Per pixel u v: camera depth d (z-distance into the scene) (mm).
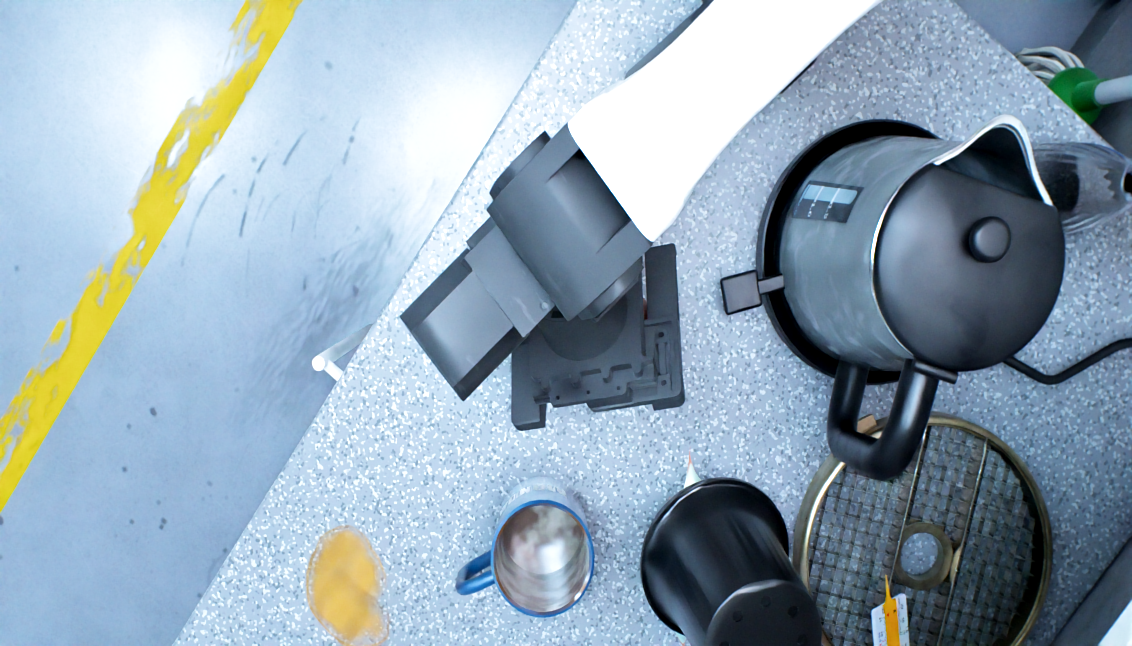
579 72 907
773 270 903
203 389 1870
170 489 1892
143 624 1923
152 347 1865
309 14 1790
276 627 973
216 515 1895
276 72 1803
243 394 1868
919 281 697
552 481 928
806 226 829
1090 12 1742
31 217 1847
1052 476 931
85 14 1804
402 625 968
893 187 711
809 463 937
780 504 942
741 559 788
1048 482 931
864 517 937
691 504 857
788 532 945
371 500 956
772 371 929
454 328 614
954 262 694
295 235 1833
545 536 948
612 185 543
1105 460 927
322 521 960
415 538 959
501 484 950
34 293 1862
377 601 967
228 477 1886
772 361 928
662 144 530
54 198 1841
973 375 923
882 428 905
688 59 517
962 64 894
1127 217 903
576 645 964
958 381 924
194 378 1868
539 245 565
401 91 1798
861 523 942
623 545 952
